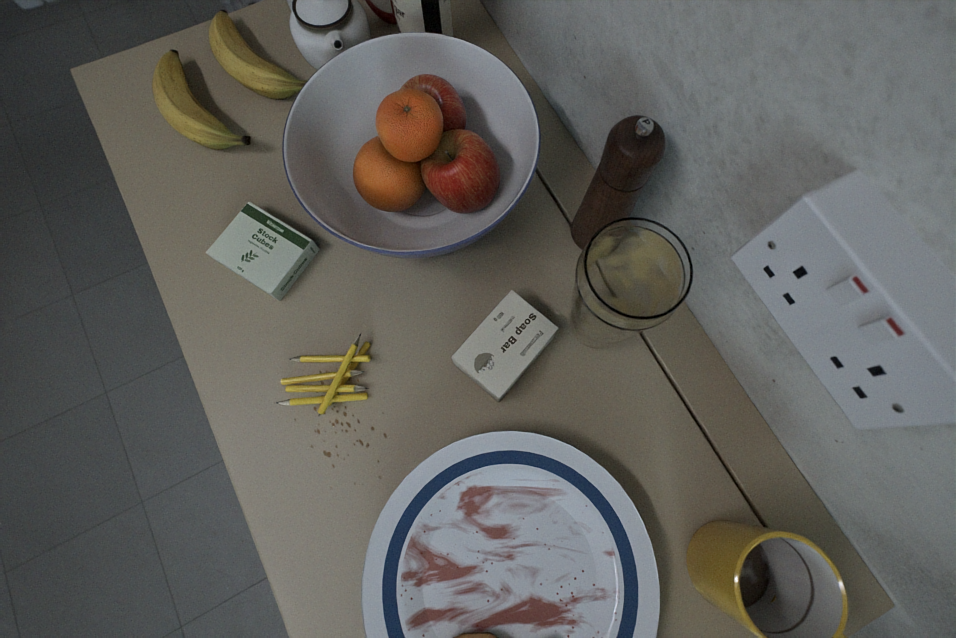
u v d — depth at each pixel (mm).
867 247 261
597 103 484
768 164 329
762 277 329
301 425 468
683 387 484
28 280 1294
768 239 308
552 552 426
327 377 470
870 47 243
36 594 1094
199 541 1126
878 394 288
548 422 473
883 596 435
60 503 1145
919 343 250
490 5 599
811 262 286
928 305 253
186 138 554
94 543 1123
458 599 415
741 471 462
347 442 465
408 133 412
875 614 431
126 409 1206
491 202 493
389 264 516
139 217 526
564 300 507
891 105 246
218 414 470
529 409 476
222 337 491
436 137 428
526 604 415
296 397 476
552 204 538
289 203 534
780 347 406
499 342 459
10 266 1304
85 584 1100
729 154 357
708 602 426
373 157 449
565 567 423
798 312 314
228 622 1082
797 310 314
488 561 423
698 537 430
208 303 501
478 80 501
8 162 1389
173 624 1080
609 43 423
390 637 395
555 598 416
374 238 474
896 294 253
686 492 457
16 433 1187
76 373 1229
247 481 454
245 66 538
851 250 260
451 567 422
